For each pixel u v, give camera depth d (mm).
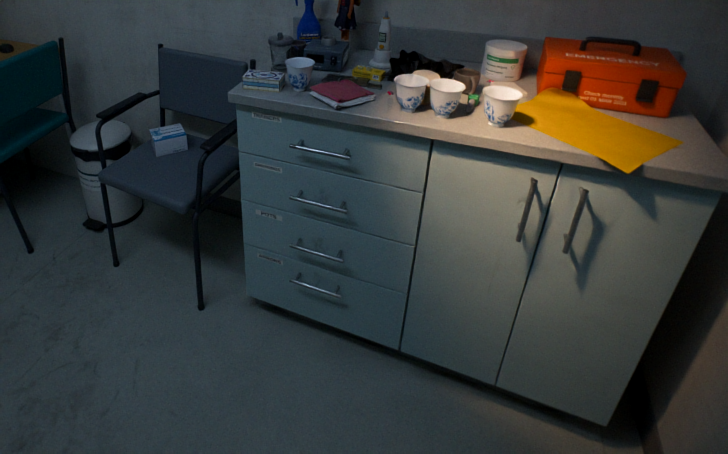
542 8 1319
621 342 1107
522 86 1268
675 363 1193
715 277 1091
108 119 1777
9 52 2218
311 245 1424
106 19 2080
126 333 1657
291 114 1262
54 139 2518
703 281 1136
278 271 1537
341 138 1223
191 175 1694
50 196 2423
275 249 1501
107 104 2308
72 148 2041
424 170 1154
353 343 1590
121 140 2048
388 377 1476
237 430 1347
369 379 1472
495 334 1258
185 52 1832
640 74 1062
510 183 1070
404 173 1182
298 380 1478
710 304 1091
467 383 1449
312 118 1238
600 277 1066
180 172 1715
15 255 2034
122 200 2144
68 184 2518
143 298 1798
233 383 1476
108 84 2246
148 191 1619
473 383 1448
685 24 1193
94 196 2107
